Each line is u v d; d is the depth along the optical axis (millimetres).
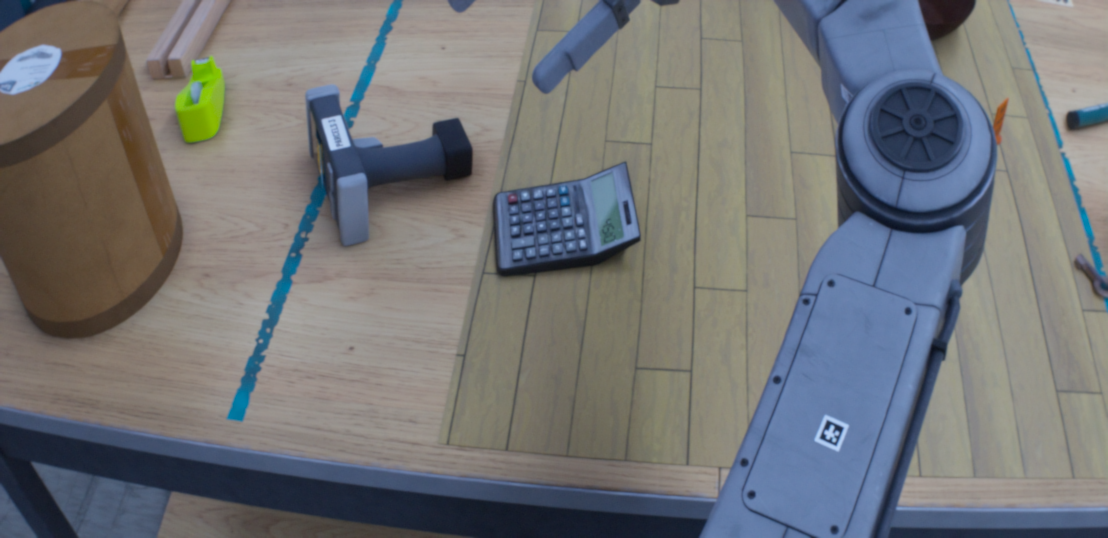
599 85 1196
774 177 1076
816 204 1046
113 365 967
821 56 617
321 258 1044
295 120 1198
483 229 1055
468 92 1206
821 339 494
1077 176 1052
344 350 963
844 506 447
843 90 587
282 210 1096
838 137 546
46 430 946
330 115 1072
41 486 1177
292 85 1245
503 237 1029
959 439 845
